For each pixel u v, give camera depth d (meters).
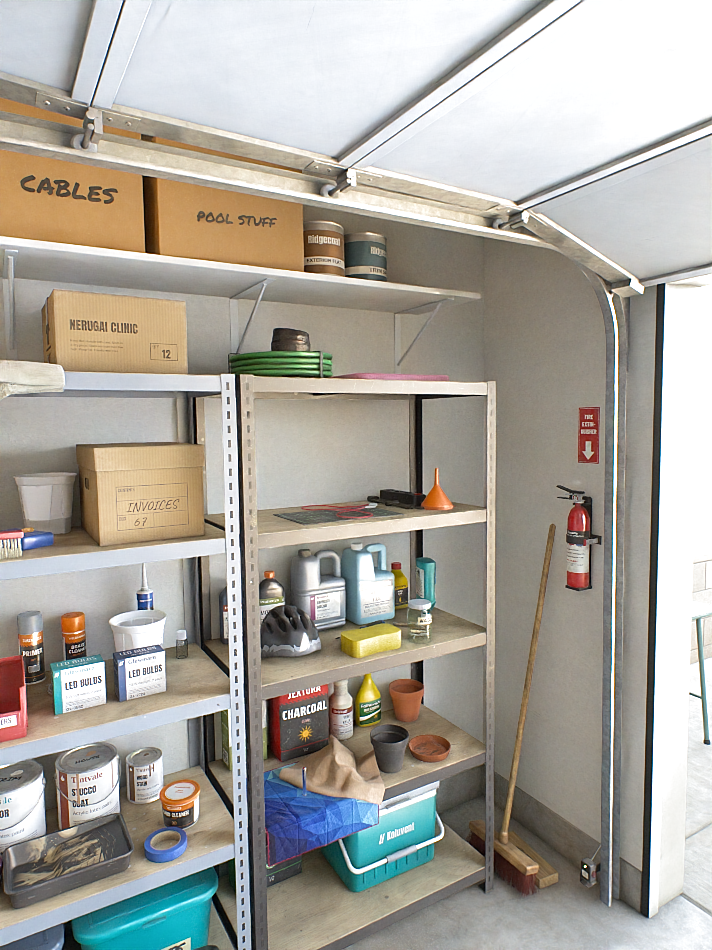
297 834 1.831
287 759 2.159
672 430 2.037
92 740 1.532
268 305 2.174
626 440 2.103
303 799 1.937
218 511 2.130
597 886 2.273
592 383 2.210
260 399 2.181
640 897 2.218
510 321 2.537
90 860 1.633
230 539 1.676
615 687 2.132
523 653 2.570
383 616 2.303
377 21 0.897
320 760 2.079
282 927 1.983
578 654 2.325
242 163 1.349
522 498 2.530
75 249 1.523
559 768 2.434
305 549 2.208
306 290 1.999
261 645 1.944
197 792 1.825
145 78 1.044
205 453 2.088
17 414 1.808
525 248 2.447
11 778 1.745
